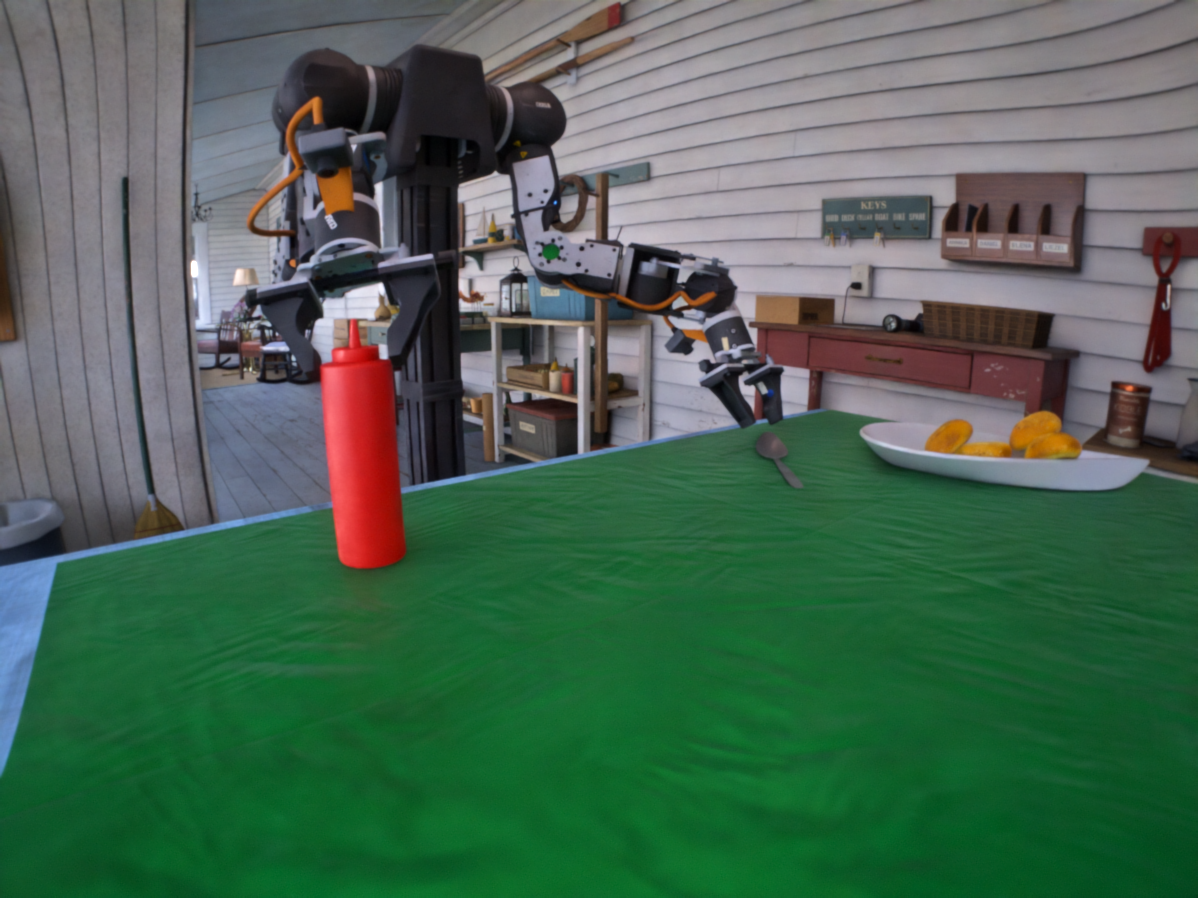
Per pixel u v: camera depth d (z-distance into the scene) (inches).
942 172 73.18
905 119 75.67
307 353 17.71
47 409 62.66
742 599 17.42
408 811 9.63
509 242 141.28
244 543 20.68
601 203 104.79
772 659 14.39
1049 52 58.61
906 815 9.25
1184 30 49.51
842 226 85.93
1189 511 23.41
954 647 14.39
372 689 13.03
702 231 107.67
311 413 201.18
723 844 9.04
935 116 72.24
